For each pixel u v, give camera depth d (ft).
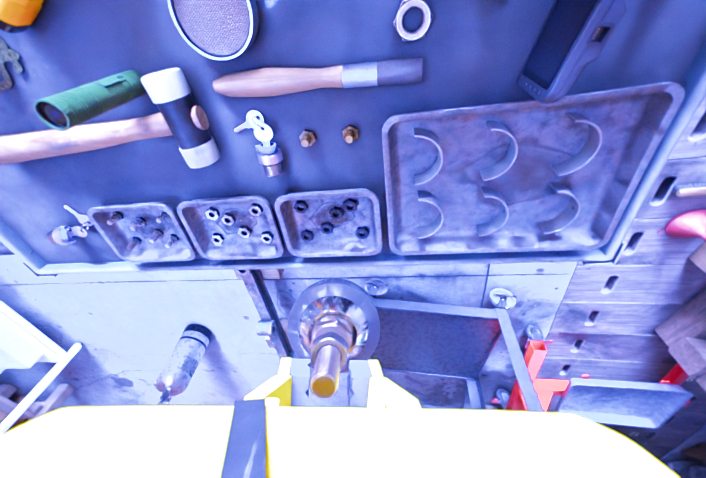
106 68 1.182
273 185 1.410
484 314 4.850
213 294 6.298
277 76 1.078
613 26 0.769
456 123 1.145
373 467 0.306
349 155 1.282
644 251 4.570
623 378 6.445
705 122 3.582
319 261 1.609
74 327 7.650
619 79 1.024
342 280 0.725
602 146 1.139
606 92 0.962
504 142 1.167
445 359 5.664
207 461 0.301
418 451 0.328
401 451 0.326
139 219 1.584
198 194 1.486
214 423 0.344
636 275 4.845
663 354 5.860
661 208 4.148
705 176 3.854
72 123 0.925
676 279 4.809
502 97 1.087
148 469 0.292
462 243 1.407
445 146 1.201
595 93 0.966
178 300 6.551
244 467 0.271
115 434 0.325
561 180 1.232
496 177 1.177
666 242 4.444
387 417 0.370
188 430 0.333
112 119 1.303
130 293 6.585
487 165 1.228
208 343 7.009
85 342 8.046
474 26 0.976
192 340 6.672
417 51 1.032
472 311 4.892
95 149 1.314
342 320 0.645
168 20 1.062
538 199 1.292
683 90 0.945
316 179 1.367
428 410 0.390
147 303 6.738
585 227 1.339
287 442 0.327
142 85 1.168
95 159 1.431
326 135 1.241
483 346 5.305
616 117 1.078
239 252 1.599
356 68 1.028
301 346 0.686
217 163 1.373
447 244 1.417
